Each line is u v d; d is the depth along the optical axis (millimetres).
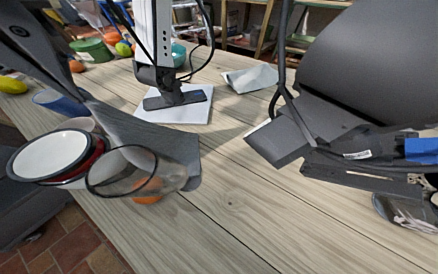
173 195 271
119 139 162
